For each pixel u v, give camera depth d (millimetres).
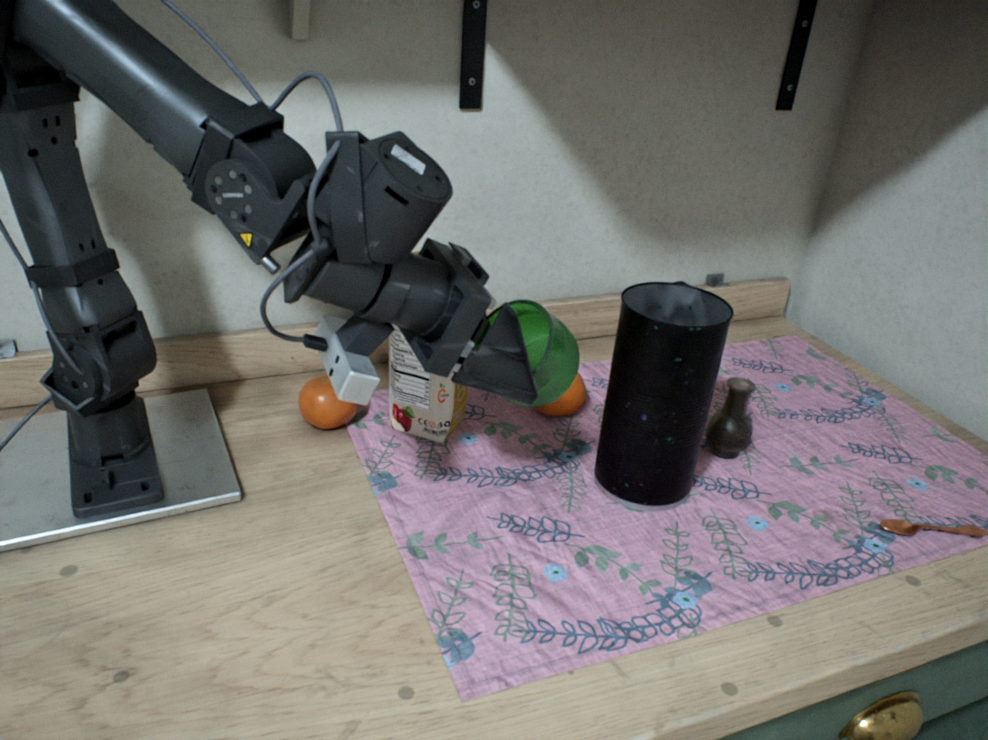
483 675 571
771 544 725
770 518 760
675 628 625
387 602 630
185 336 886
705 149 1042
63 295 645
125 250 825
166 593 620
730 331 1151
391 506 736
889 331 1076
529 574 668
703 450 859
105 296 663
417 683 562
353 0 793
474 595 642
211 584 633
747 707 570
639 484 743
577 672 580
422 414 817
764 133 1065
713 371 698
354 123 853
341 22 799
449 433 837
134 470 725
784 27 998
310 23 788
